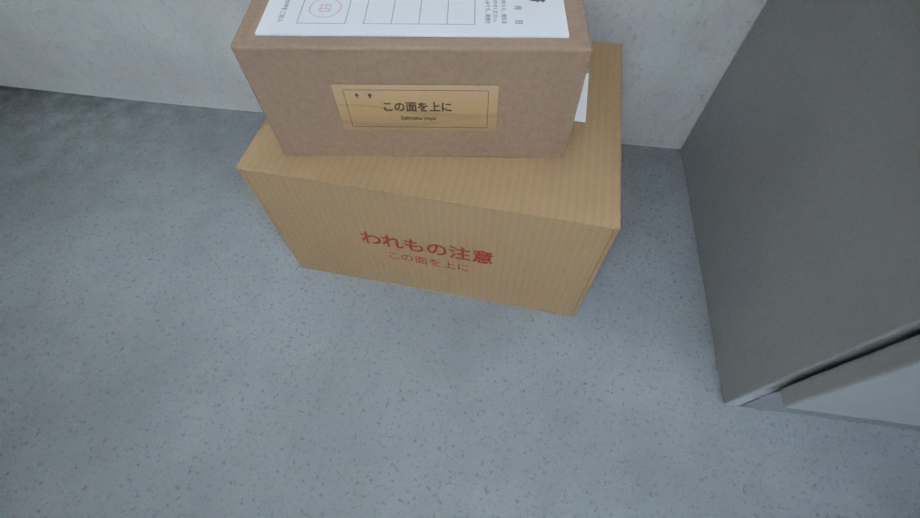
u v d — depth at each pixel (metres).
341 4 0.291
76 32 0.544
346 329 0.450
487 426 0.402
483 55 0.273
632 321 0.453
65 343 0.444
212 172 0.559
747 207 0.405
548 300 0.436
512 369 0.429
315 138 0.337
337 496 0.373
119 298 0.469
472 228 0.355
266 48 0.272
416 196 0.333
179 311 0.461
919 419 0.315
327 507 0.369
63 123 0.604
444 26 0.278
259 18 0.286
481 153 0.347
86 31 0.541
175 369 0.429
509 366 0.430
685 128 0.547
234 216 0.523
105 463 0.388
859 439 0.395
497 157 0.352
